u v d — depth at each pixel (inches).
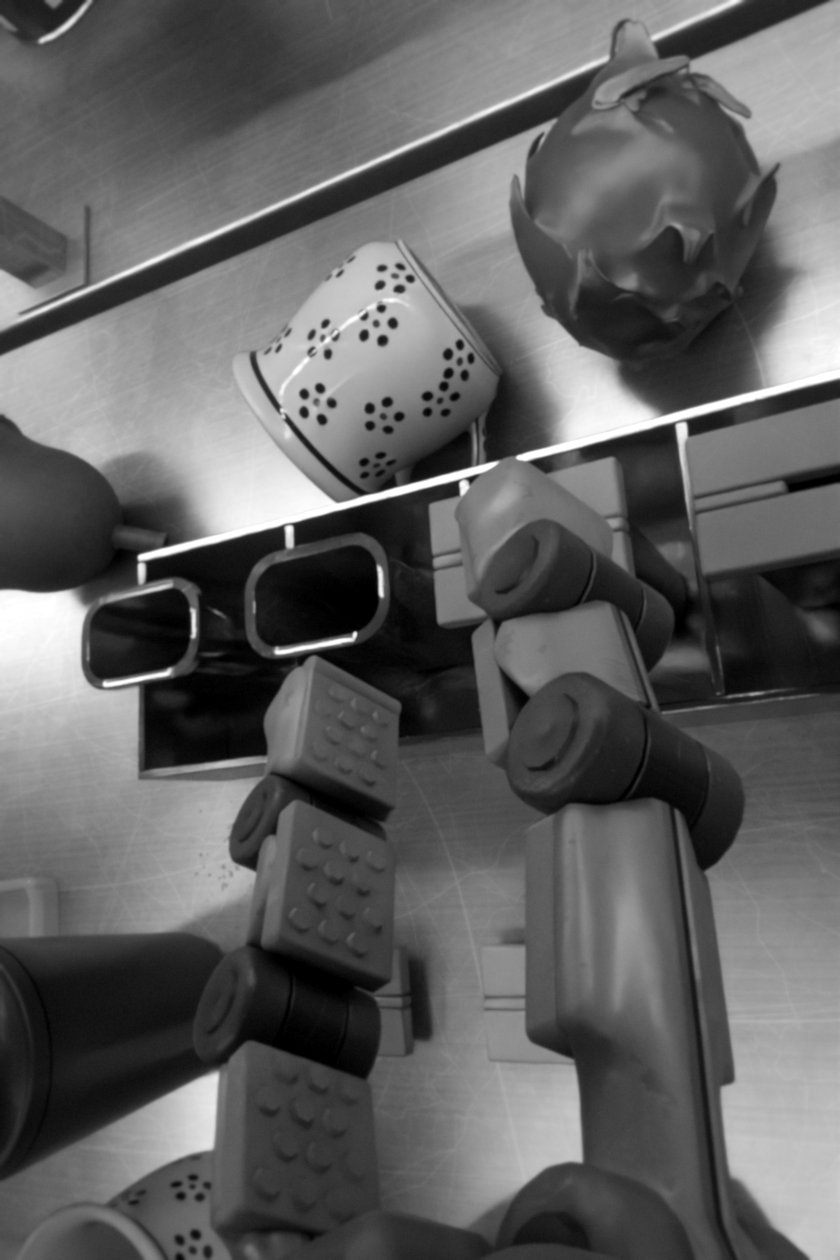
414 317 14.52
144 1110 18.20
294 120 20.89
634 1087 2.58
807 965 13.28
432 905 16.11
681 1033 2.67
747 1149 13.23
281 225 21.26
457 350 14.82
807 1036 13.13
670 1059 2.61
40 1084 13.36
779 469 10.27
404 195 19.07
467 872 15.91
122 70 24.10
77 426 22.56
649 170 12.83
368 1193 3.88
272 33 21.71
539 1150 14.57
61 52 25.50
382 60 19.97
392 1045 15.38
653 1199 2.30
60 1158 18.97
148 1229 14.14
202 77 22.60
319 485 15.50
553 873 3.00
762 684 14.05
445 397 15.11
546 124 17.75
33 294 23.97
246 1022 4.14
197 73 22.71
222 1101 3.97
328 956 4.43
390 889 4.94
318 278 19.77
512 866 15.55
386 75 19.85
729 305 14.81
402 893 16.41
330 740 5.34
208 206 21.72
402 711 16.85
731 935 13.81
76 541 19.16
